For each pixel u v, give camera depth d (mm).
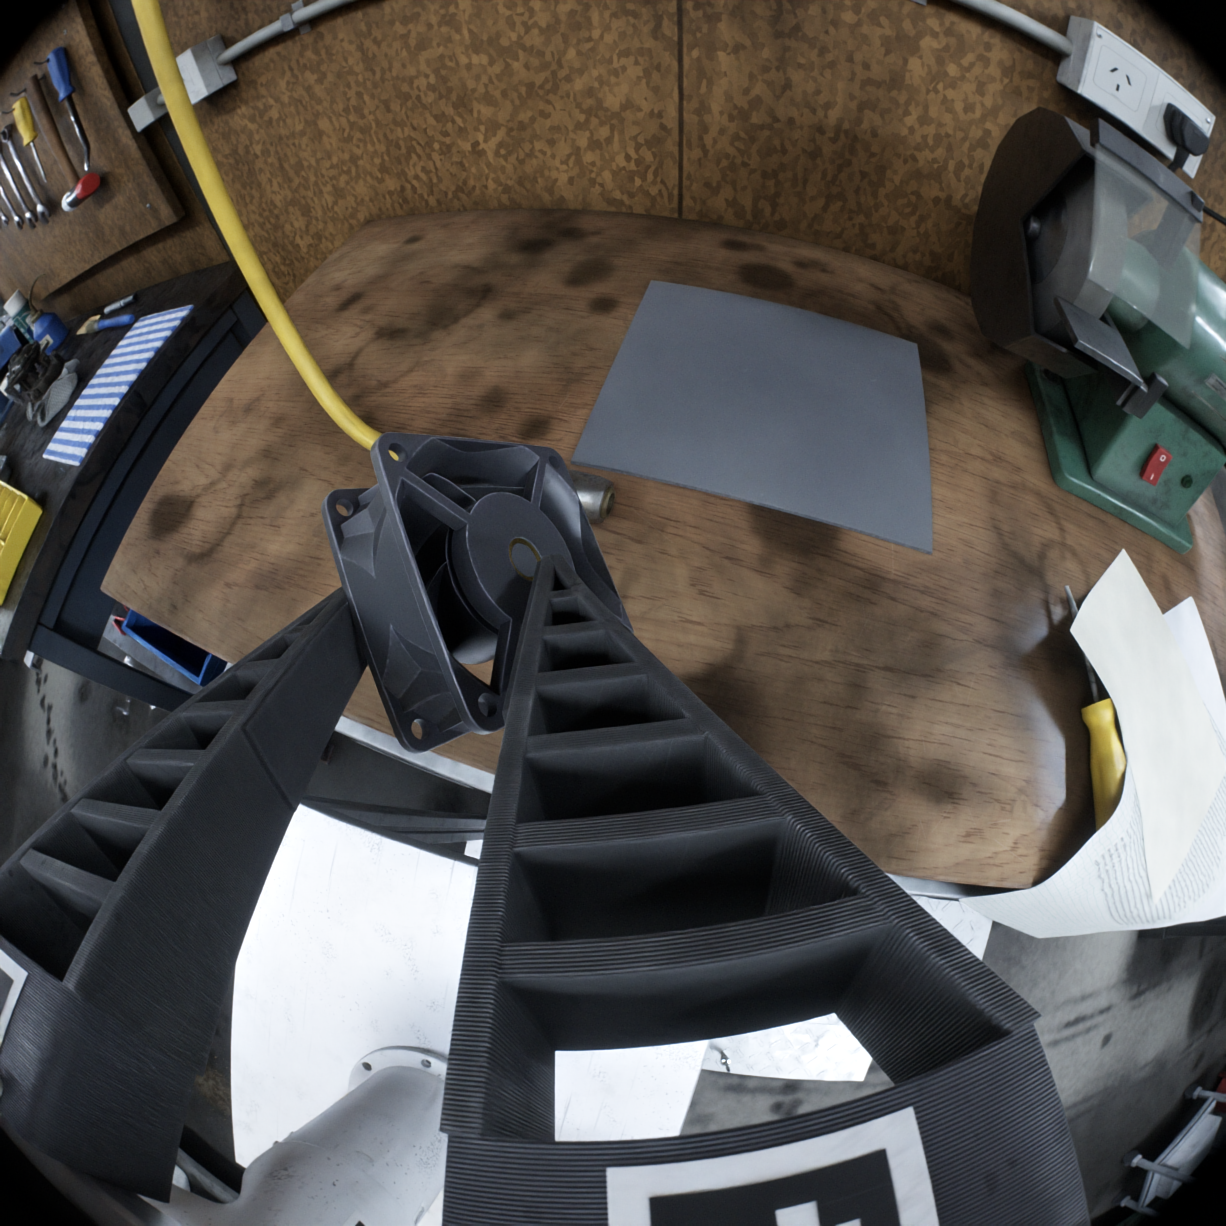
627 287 370
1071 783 212
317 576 291
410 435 99
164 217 412
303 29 214
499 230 425
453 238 428
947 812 218
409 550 90
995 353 334
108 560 527
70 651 452
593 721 69
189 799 51
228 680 78
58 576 418
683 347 335
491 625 108
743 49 233
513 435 317
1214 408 152
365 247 445
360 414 338
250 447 340
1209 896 155
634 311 357
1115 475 252
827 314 350
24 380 486
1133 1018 631
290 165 393
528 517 120
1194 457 196
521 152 378
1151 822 184
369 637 101
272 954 327
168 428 577
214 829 54
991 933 873
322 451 329
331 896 347
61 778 1144
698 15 211
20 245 371
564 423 318
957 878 205
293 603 286
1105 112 117
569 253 396
